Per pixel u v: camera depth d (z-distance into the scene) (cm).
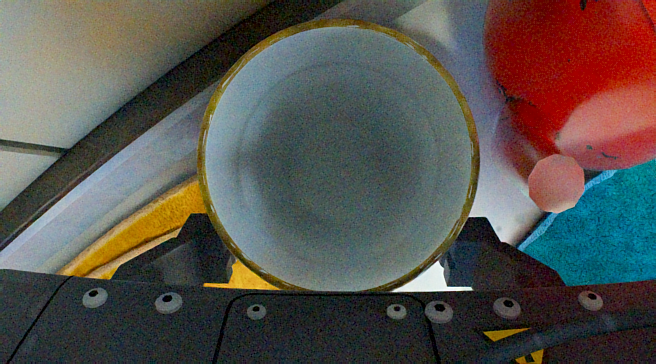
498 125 13.1
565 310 7.9
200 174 11.2
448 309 7.9
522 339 6.1
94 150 15.8
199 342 7.3
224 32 15.7
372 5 17.6
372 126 18.4
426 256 11.3
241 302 8.3
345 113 18.2
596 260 19.3
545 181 8.1
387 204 18.0
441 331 7.6
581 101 11.3
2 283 8.4
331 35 11.6
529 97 13.3
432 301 8.2
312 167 19.7
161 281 10.3
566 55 10.8
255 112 14.4
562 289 8.6
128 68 13.7
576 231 19.5
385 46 11.7
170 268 11.4
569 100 11.7
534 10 11.6
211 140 11.5
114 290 8.5
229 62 15.7
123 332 7.4
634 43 8.5
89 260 19.9
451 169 12.6
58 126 13.8
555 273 10.2
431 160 14.6
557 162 7.9
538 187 8.2
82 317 7.7
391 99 15.1
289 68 13.1
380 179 19.5
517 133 11.0
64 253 20.9
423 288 20.3
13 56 9.1
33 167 15.0
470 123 11.0
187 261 11.9
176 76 15.7
